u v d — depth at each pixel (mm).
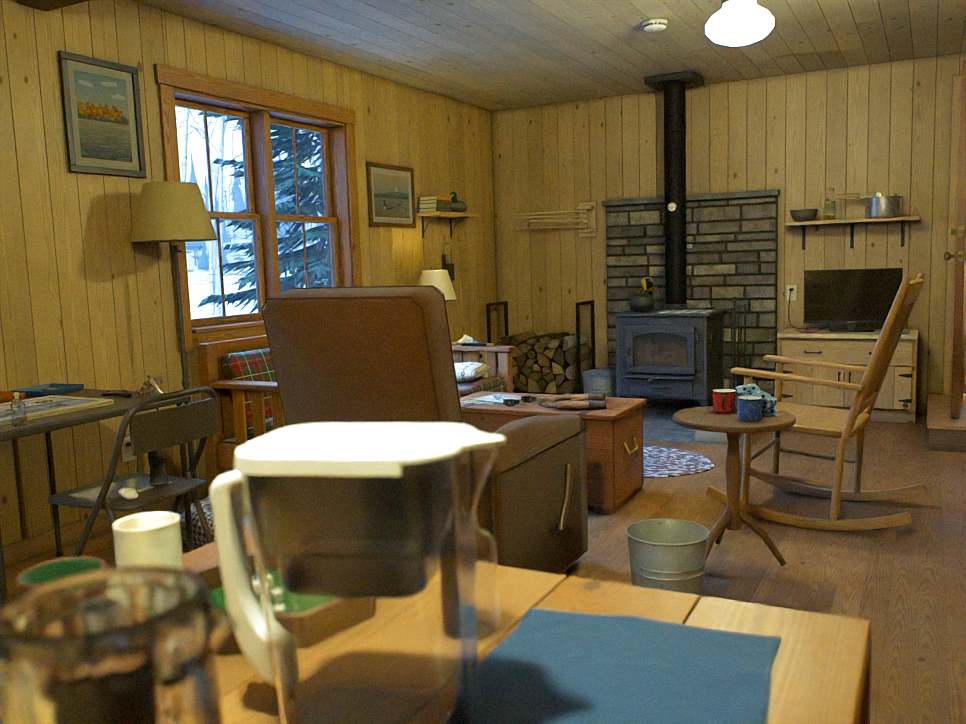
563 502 2945
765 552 3327
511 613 1006
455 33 4667
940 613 2724
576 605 1024
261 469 698
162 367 4138
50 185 3589
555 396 4384
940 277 5766
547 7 4239
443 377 2572
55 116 3601
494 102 6743
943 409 5323
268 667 783
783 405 3995
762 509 3694
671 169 6049
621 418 3929
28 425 2607
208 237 3854
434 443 712
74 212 3693
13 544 3474
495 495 2549
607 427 3831
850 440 5221
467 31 4633
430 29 4570
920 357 5881
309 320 2639
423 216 6191
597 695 810
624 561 3281
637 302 5975
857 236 5969
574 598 1045
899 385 5587
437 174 6383
